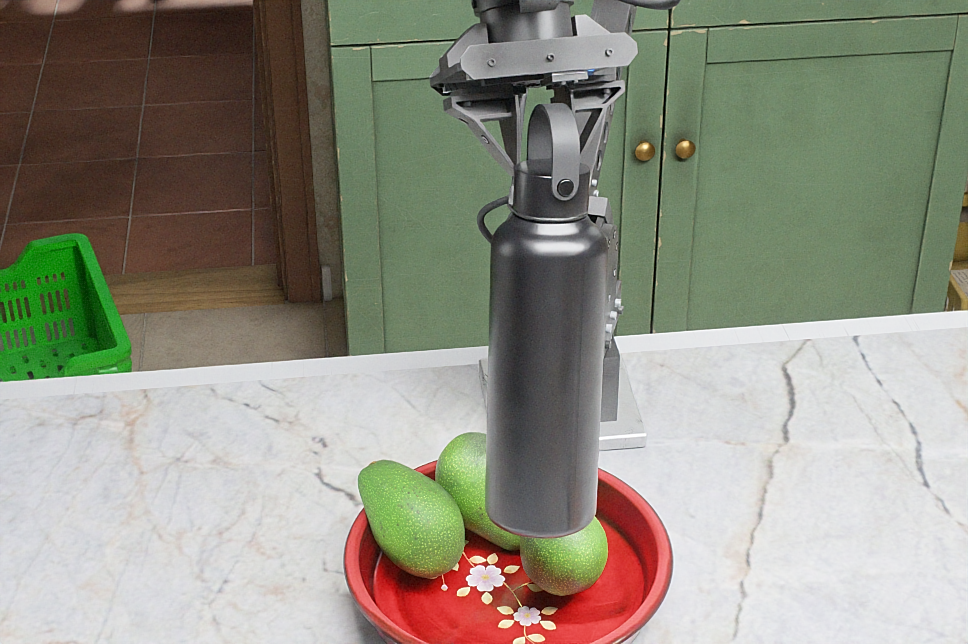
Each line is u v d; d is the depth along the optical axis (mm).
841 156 2722
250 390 1504
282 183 3090
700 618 1266
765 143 2693
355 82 2547
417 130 2612
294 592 1291
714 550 1328
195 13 4341
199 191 3590
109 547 1334
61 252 3003
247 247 3404
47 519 1362
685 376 1518
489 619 1245
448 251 2739
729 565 1314
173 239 3431
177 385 1515
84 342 3097
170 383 1518
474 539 1317
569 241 1046
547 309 1052
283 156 3060
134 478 1404
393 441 1443
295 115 3017
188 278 3301
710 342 1566
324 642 1248
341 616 1270
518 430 1083
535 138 1078
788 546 1332
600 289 1067
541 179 1041
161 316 3203
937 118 2702
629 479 1400
